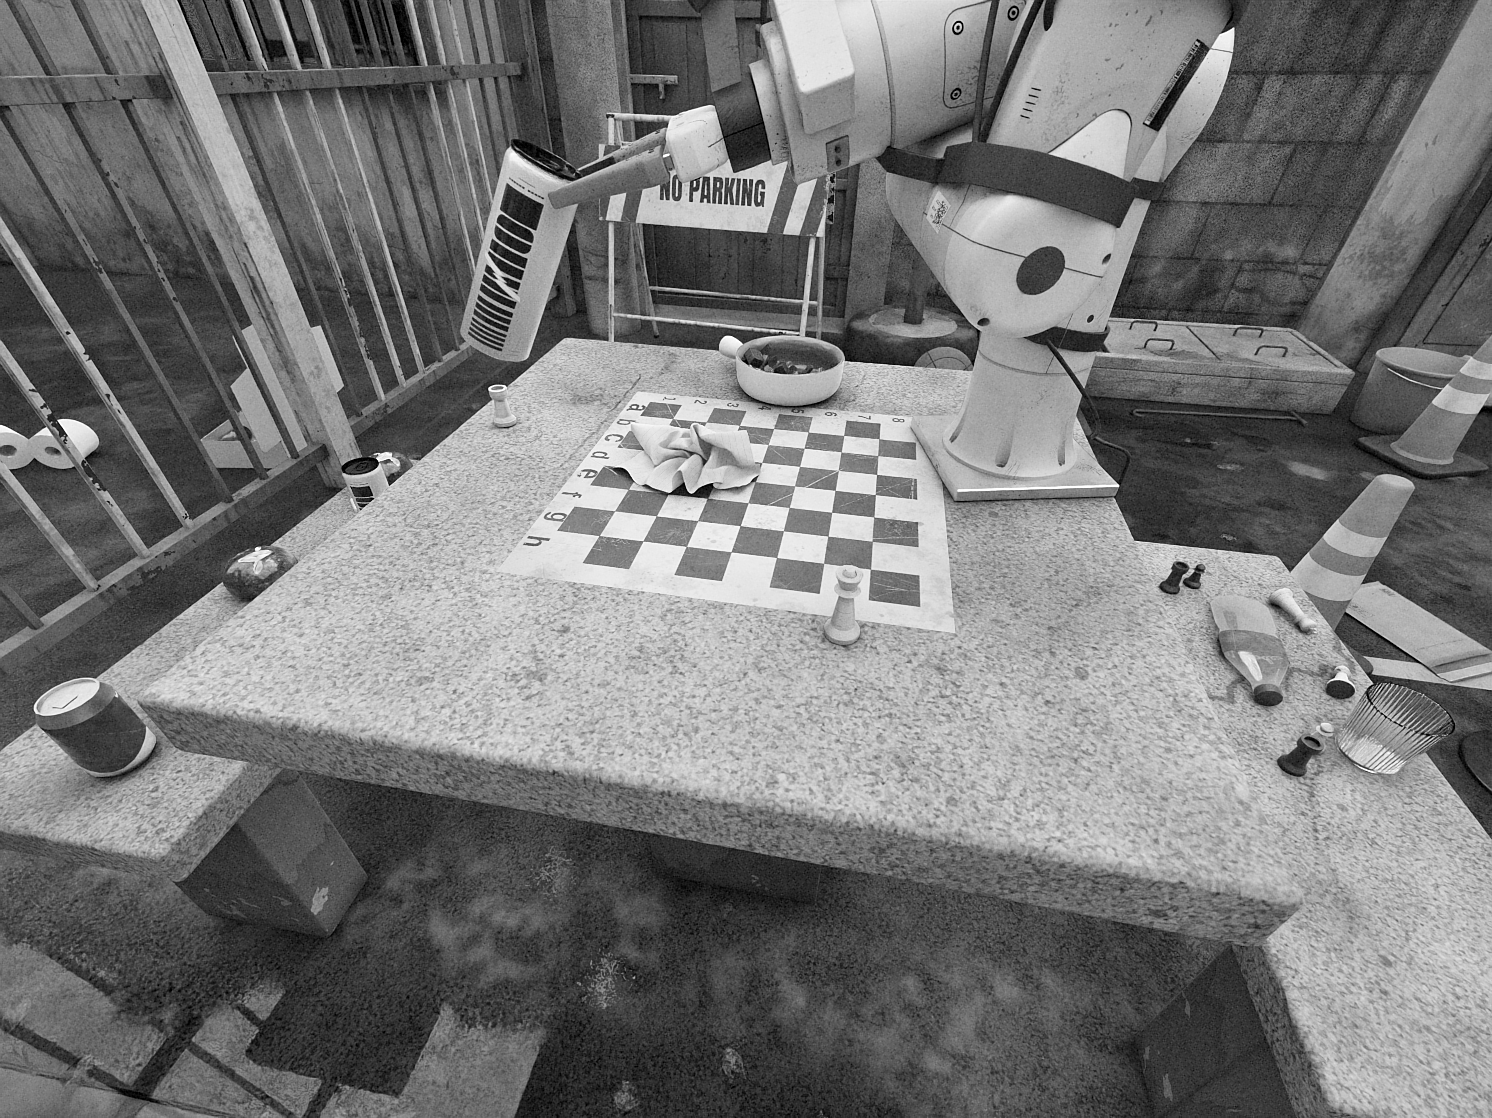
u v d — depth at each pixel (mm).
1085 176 381
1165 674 558
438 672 547
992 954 1056
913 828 446
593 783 478
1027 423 748
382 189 3320
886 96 445
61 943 1055
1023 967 1042
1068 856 433
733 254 3248
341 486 2101
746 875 1087
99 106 3337
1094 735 507
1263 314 2959
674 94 2899
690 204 2492
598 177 464
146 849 728
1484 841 762
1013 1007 999
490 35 2593
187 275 3809
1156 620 611
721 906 1106
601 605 615
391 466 1276
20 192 3693
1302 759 811
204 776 798
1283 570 1148
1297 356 2683
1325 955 662
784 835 474
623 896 1116
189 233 1566
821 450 857
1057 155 382
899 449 863
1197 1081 816
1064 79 368
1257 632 982
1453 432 2243
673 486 760
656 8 2726
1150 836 443
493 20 2819
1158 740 505
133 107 1429
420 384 2401
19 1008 987
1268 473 2275
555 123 3004
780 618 604
